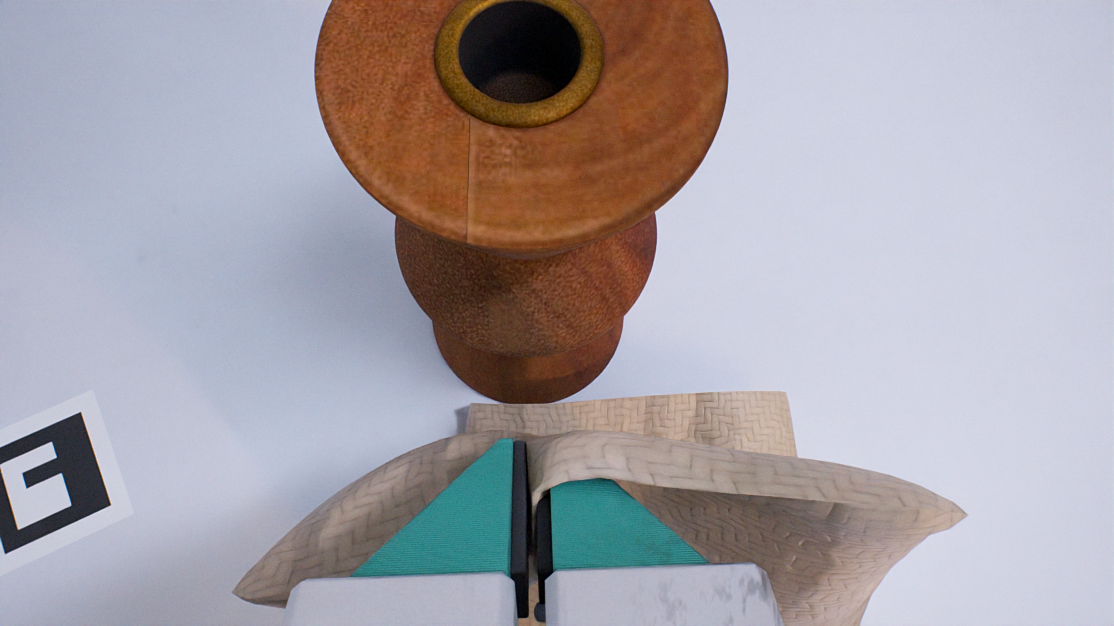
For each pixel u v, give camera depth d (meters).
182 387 0.270
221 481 0.261
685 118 0.133
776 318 0.284
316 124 0.303
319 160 0.298
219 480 0.261
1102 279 0.292
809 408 0.274
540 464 0.105
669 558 0.089
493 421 0.246
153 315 0.278
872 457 0.270
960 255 0.294
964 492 0.267
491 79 0.157
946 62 0.320
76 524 0.255
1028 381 0.279
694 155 0.131
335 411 0.269
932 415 0.275
